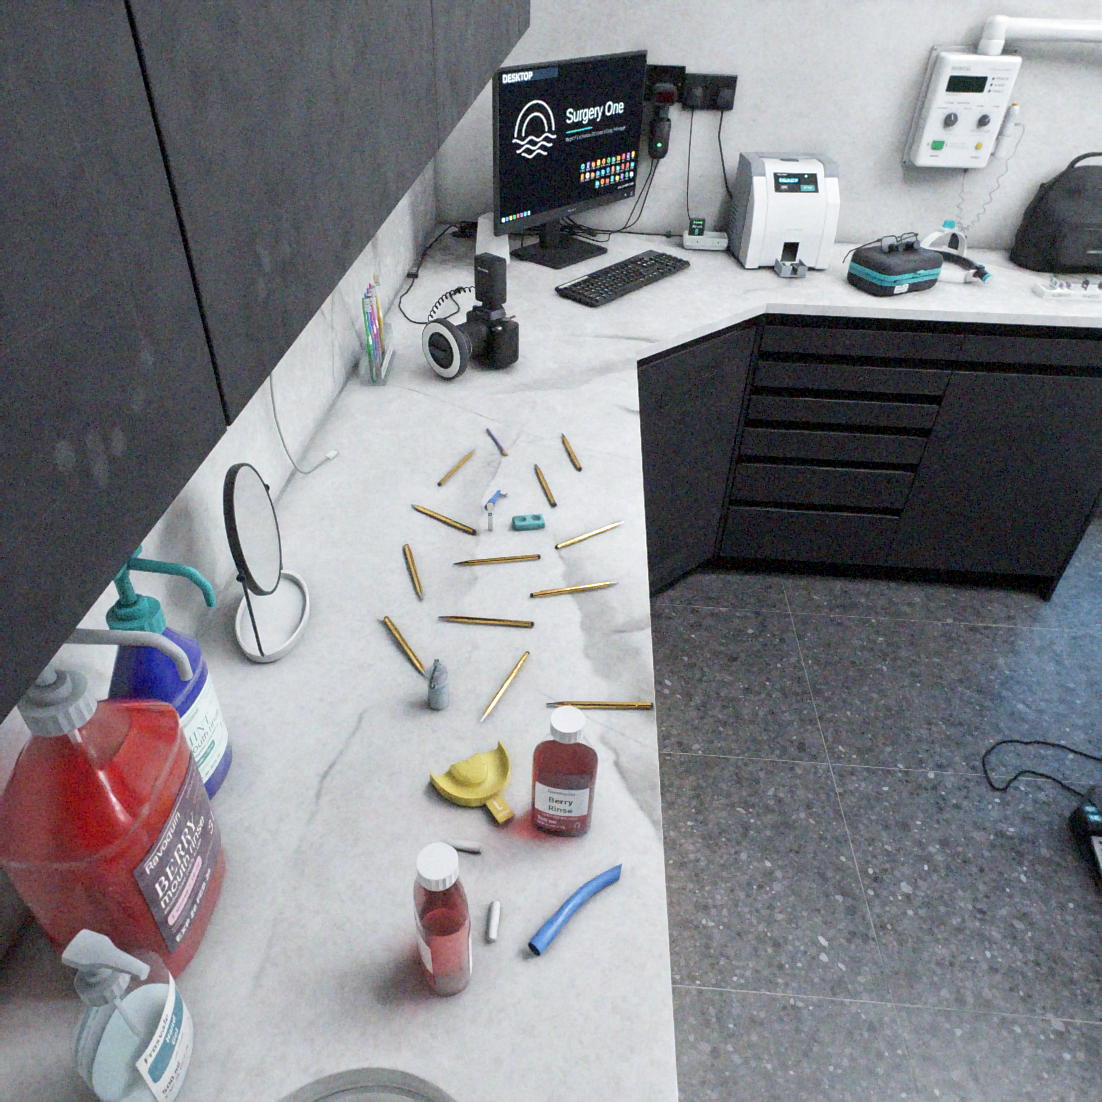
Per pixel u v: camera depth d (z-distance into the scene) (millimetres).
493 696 1045
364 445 1527
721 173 2506
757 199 2289
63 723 617
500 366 1775
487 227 2234
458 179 2558
